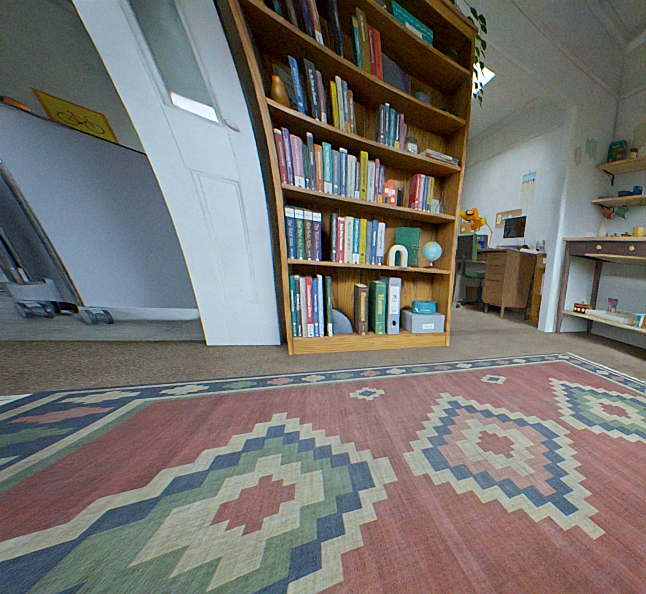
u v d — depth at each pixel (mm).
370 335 1551
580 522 588
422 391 1134
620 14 2224
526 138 3624
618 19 2250
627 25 2296
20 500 512
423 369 1374
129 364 1030
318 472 607
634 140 2486
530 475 727
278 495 530
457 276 4324
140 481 542
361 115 1442
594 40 2237
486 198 4496
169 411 760
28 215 1298
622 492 697
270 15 1046
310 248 1271
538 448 856
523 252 3162
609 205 2573
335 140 1285
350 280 1642
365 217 1596
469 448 808
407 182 1681
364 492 578
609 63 2391
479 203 4670
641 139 2432
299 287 1293
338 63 1171
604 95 2453
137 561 418
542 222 3535
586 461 817
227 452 626
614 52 2393
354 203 1346
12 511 495
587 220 2743
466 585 423
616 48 2395
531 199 3657
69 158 1336
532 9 1875
